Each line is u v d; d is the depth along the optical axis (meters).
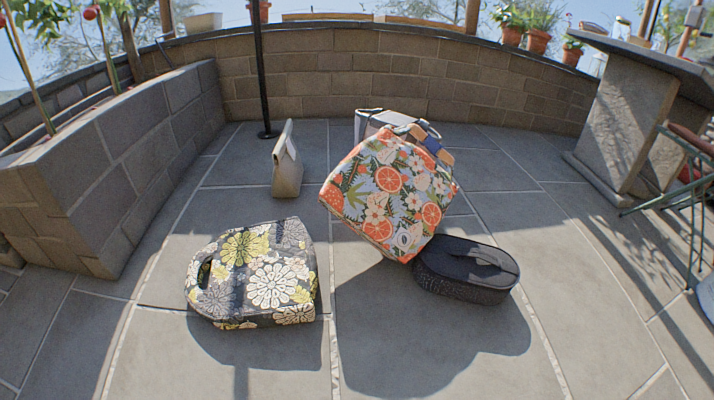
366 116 0.730
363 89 1.325
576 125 1.502
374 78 1.287
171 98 0.773
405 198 0.530
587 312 0.464
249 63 1.174
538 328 0.459
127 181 0.576
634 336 0.367
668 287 0.451
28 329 0.303
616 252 0.620
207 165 0.983
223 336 0.449
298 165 0.854
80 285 0.466
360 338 0.469
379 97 1.363
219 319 0.432
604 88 0.829
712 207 0.906
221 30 1.017
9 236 0.369
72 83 0.654
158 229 0.676
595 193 0.927
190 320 0.466
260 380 0.387
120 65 0.959
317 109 1.382
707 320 0.298
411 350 0.447
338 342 0.461
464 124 1.460
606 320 0.431
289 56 1.175
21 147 0.409
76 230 0.379
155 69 1.094
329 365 0.422
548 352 0.407
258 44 0.925
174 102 0.797
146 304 0.473
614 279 0.532
